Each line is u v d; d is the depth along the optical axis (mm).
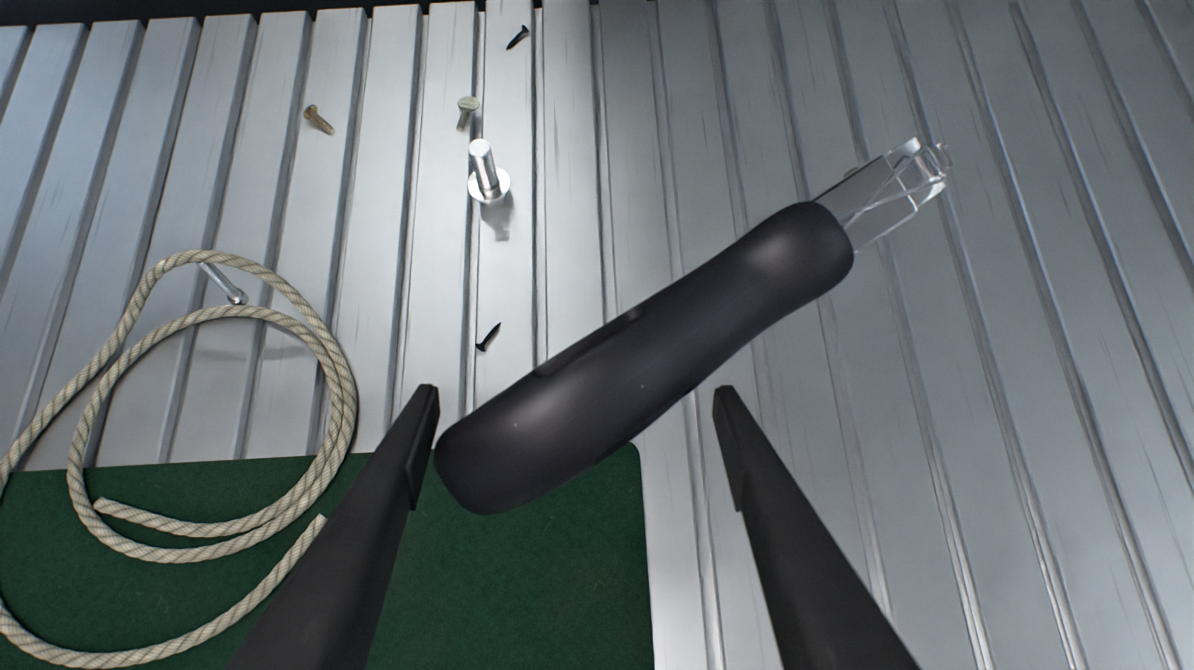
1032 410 494
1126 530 466
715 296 185
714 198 576
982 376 506
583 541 468
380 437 507
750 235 193
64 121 638
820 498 476
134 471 501
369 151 610
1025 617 442
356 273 562
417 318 544
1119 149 577
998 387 509
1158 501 467
